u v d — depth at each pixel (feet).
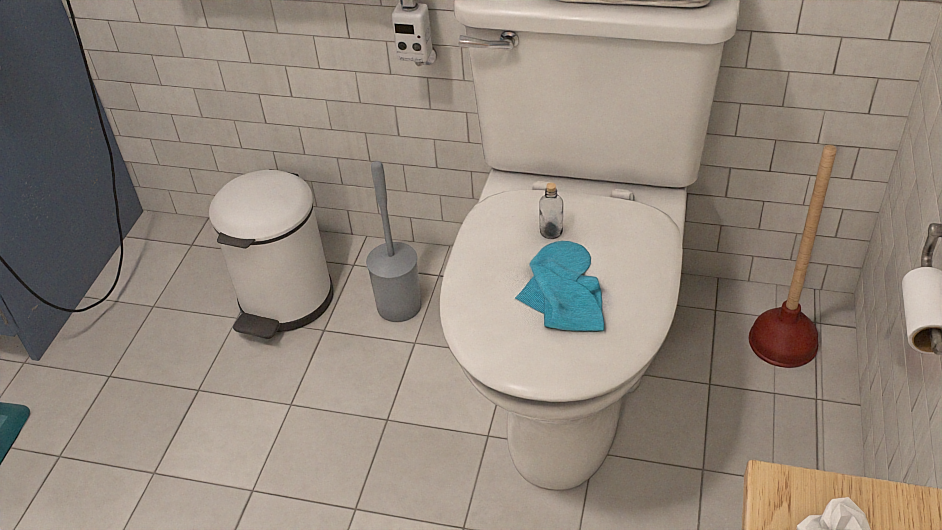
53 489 6.121
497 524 5.762
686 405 6.293
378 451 6.180
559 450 5.711
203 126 7.209
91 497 6.063
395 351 6.768
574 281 5.011
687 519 5.714
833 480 2.436
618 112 5.492
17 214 6.490
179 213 7.937
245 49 6.625
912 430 4.870
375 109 6.726
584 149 5.744
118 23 6.719
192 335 6.986
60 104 6.794
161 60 6.861
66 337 7.046
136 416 6.495
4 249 6.405
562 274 5.065
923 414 4.697
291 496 5.983
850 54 5.645
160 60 6.863
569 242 5.310
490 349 4.822
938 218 4.855
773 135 6.141
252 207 6.397
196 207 7.840
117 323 7.116
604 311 4.948
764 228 6.669
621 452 6.067
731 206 6.605
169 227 7.842
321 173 7.265
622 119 5.521
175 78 6.946
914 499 2.385
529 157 5.886
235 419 6.428
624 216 5.450
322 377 6.639
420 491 5.953
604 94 5.424
